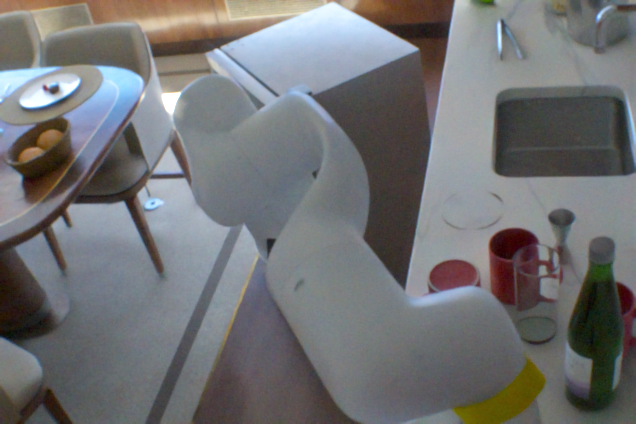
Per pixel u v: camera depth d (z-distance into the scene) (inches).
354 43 87.50
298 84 82.31
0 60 128.83
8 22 124.89
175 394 96.36
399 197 92.74
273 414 91.31
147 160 107.25
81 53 113.48
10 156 86.07
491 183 59.36
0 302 107.51
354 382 19.98
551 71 70.63
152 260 112.38
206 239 119.82
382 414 20.17
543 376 21.71
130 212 107.21
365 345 20.13
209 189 27.33
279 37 92.31
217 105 28.91
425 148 91.05
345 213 24.48
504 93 69.88
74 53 113.62
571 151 71.71
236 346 101.10
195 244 119.35
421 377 20.05
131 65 112.29
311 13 96.15
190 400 95.18
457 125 66.35
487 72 72.41
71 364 103.59
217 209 27.49
